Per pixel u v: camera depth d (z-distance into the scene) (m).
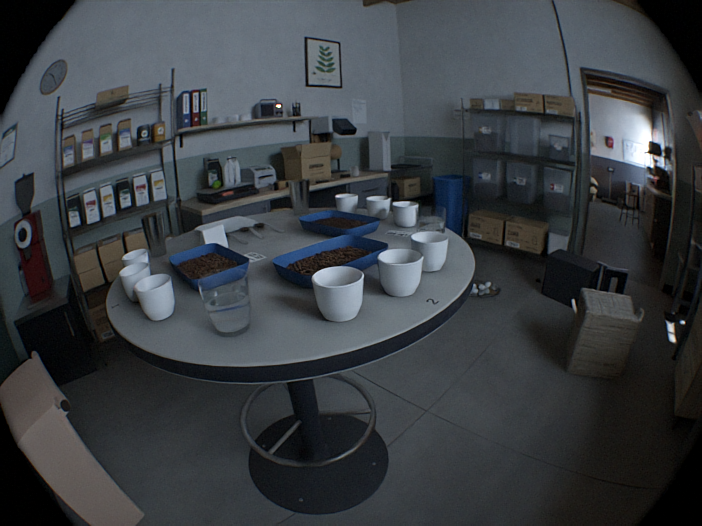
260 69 2.504
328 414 1.115
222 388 1.647
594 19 1.730
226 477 1.087
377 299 0.600
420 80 3.630
